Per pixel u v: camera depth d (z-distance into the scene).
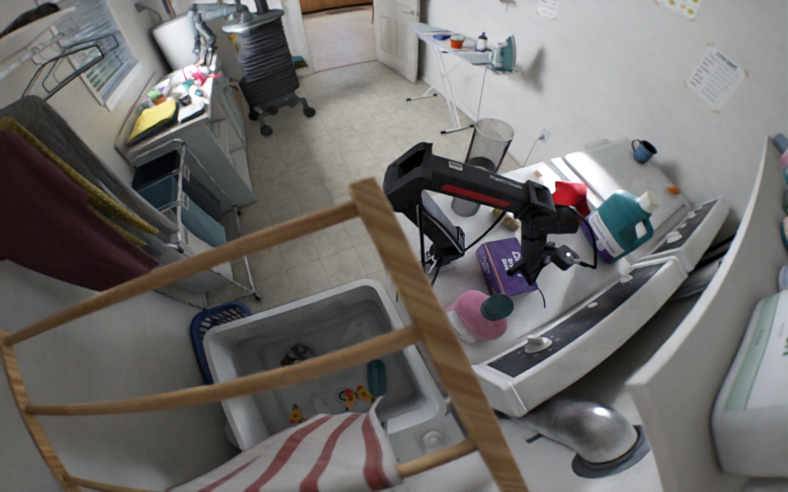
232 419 0.574
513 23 1.373
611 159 0.958
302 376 0.153
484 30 1.650
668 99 0.769
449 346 0.159
